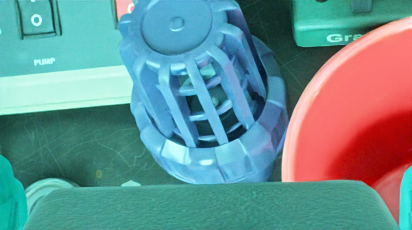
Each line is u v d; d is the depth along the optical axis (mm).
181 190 71
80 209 67
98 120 360
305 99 242
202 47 223
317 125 251
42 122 365
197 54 223
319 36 336
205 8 229
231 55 236
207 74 282
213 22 226
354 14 327
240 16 239
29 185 353
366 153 299
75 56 324
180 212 66
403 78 268
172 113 241
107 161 351
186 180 282
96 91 337
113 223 64
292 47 357
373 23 326
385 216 64
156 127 272
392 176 318
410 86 274
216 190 70
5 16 325
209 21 228
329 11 329
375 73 260
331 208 65
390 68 261
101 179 349
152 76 233
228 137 266
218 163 264
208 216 65
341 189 70
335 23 328
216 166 263
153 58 225
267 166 307
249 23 366
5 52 328
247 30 248
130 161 349
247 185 72
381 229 61
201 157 262
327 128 259
